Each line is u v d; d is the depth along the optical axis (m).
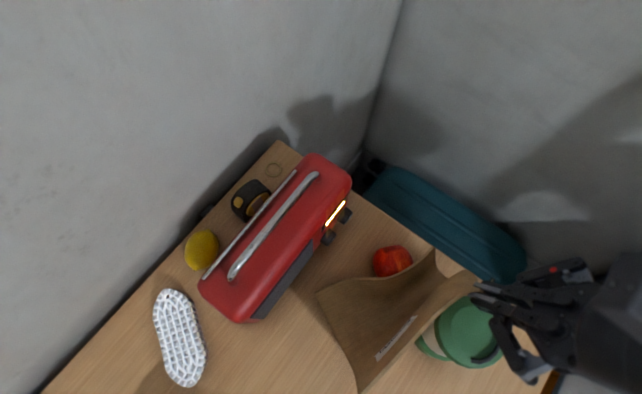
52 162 0.319
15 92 0.258
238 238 0.420
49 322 0.457
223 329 0.535
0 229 0.316
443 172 1.263
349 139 1.226
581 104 0.739
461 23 0.769
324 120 0.879
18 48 0.243
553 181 0.959
